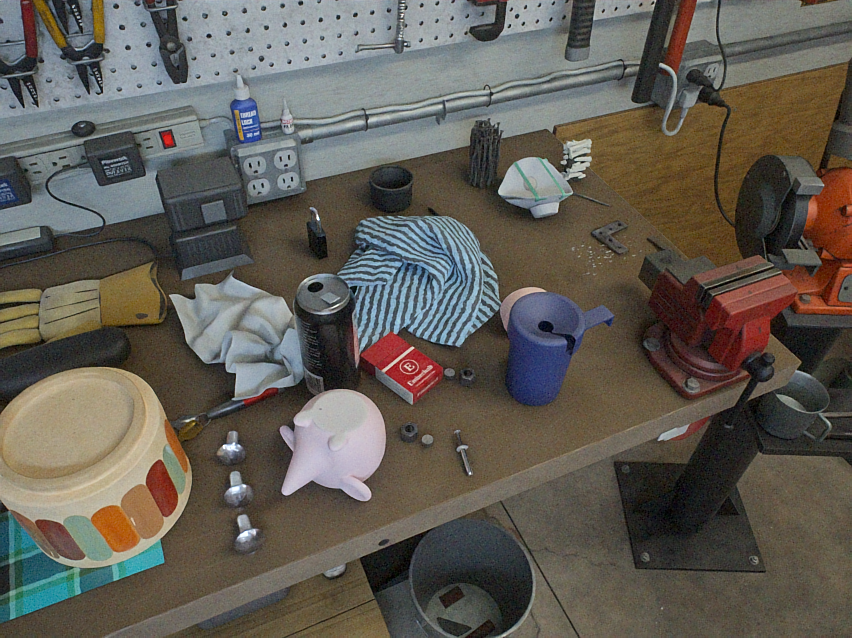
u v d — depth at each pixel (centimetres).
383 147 112.7
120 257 96.0
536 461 73.8
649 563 163.0
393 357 81.0
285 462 72.9
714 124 142.0
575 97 122.8
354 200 107.1
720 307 72.4
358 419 67.5
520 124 121.7
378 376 80.8
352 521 68.2
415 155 116.6
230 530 67.2
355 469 67.4
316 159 108.9
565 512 173.4
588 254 99.1
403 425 74.9
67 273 93.3
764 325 75.2
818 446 117.9
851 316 107.5
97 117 90.4
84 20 79.9
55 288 89.7
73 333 83.9
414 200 107.6
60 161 88.8
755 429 118.7
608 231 102.3
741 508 174.1
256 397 77.3
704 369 80.2
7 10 76.1
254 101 93.1
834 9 135.3
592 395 80.5
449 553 149.8
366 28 95.0
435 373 79.4
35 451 58.9
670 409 79.3
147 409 62.7
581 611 155.7
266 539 66.6
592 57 118.2
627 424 77.6
